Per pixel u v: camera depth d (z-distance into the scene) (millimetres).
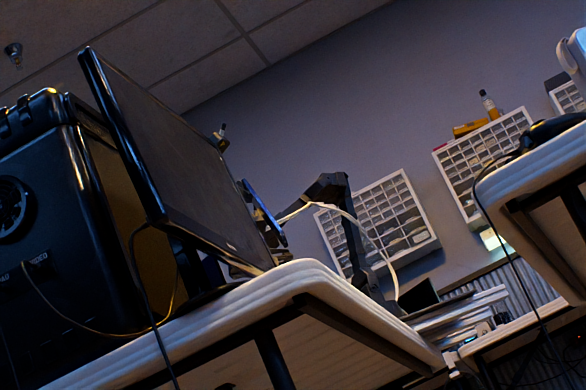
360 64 5299
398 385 2481
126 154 1450
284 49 5347
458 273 4851
